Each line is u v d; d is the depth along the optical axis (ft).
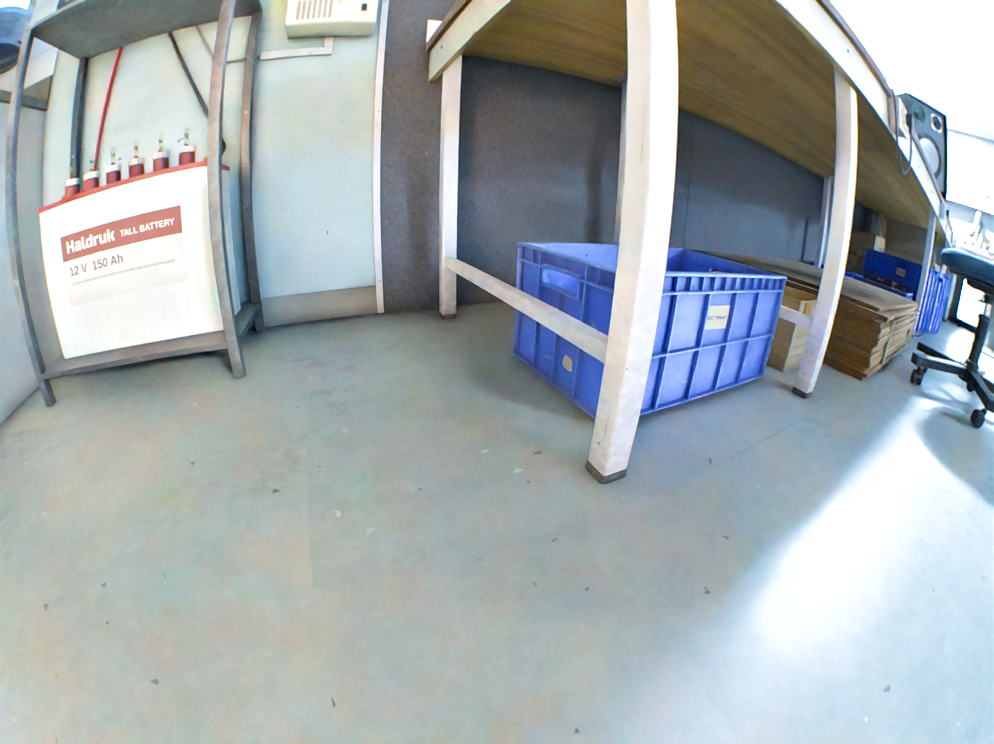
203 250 2.200
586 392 2.122
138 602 0.783
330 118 2.882
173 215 2.002
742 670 0.756
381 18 2.594
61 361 1.827
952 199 6.426
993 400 1.510
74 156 1.757
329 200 3.193
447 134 2.979
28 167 1.419
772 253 5.979
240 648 0.781
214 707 0.578
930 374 2.861
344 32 2.470
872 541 1.075
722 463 1.708
